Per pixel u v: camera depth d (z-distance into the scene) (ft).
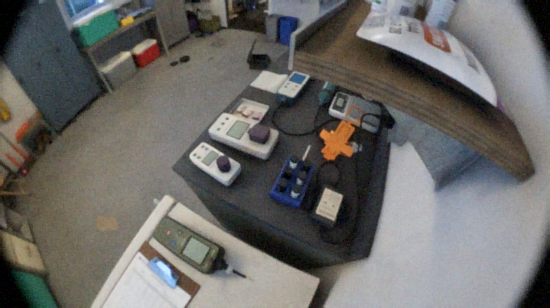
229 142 2.010
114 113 6.626
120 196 4.588
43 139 5.586
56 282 2.683
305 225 1.642
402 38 0.356
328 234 1.593
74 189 4.501
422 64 0.355
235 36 10.792
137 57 8.191
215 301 1.346
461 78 0.313
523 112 0.319
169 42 9.657
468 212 0.501
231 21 12.748
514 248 0.239
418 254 0.700
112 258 3.551
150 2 7.355
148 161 5.342
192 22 10.681
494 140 0.290
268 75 2.922
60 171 4.818
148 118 6.434
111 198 4.516
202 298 1.350
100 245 3.678
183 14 9.441
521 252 0.210
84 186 4.618
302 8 8.729
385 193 1.493
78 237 3.653
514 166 0.279
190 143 5.801
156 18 7.640
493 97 0.283
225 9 10.562
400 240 0.926
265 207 1.732
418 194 0.955
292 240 1.759
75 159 5.188
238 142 1.952
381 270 0.951
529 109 0.290
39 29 3.123
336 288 1.461
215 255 1.432
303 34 0.430
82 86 6.097
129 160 5.323
